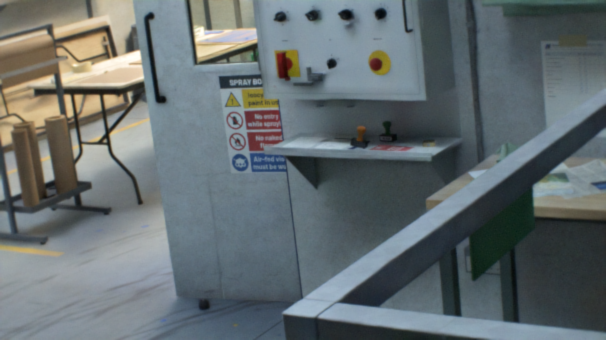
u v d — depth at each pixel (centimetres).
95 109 950.0
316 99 404.1
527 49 358.6
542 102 360.8
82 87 669.9
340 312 70.7
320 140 396.5
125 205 688.4
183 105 496.1
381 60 362.2
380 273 77.3
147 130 888.4
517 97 364.8
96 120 949.6
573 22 348.4
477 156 377.9
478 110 370.8
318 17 370.1
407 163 392.5
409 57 357.0
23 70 628.7
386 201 401.0
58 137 654.2
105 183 744.7
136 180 684.1
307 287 429.2
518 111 365.9
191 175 504.2
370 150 371.0
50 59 651.7
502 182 94.2
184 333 484.8
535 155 100.5
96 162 804.5
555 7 347.7
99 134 894.4
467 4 362.3
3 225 675.6
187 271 518.7
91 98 947.4
